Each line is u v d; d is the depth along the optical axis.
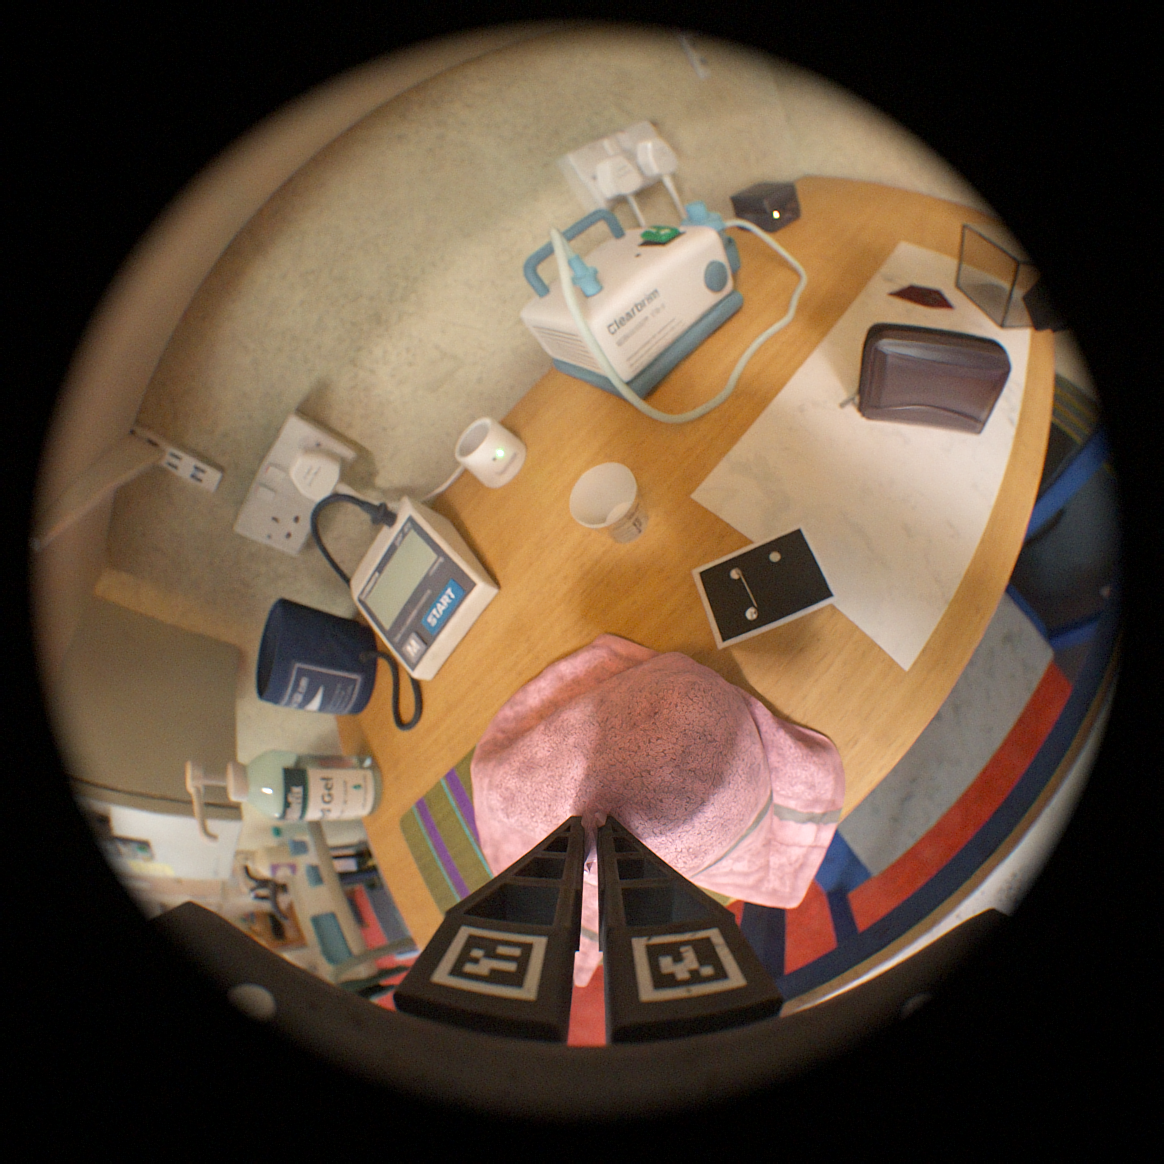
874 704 0.134
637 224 0.314
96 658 0.130
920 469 0.149
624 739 0.110
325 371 0.258
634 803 0.099
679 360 0.269
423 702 0.301
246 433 0.237
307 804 0.219
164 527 0.210
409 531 0.292
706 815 0.095
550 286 0.271
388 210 0.185
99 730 0.100
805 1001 0.076
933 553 0.135
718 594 0.200
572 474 0.298
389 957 1.085
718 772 0.101
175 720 0.196
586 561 0.260
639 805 0.097
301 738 0.516
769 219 0.262
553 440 0.328
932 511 0.140
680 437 0.254
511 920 0.052
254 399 0.225
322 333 0.232
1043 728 0.325
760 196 0.241
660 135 0.219
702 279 0.220
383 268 0.225
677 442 0.253
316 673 0.290
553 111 0.164
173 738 0.182
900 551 0.147
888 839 0.363
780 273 0.256
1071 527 0.214
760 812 0.115
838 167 0.244
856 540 0.164
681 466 0.245
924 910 0.076
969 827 0.381
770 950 0.159
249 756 0.448
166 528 0.213
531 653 0.257
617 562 0.246
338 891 0.402
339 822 0.796
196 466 0.206
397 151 0.142
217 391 0.192
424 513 0.310
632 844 0.077
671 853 0.094
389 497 0.390
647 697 0.128
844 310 0.206
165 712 0.189
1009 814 0.070
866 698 0.138
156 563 0.216
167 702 0.199
